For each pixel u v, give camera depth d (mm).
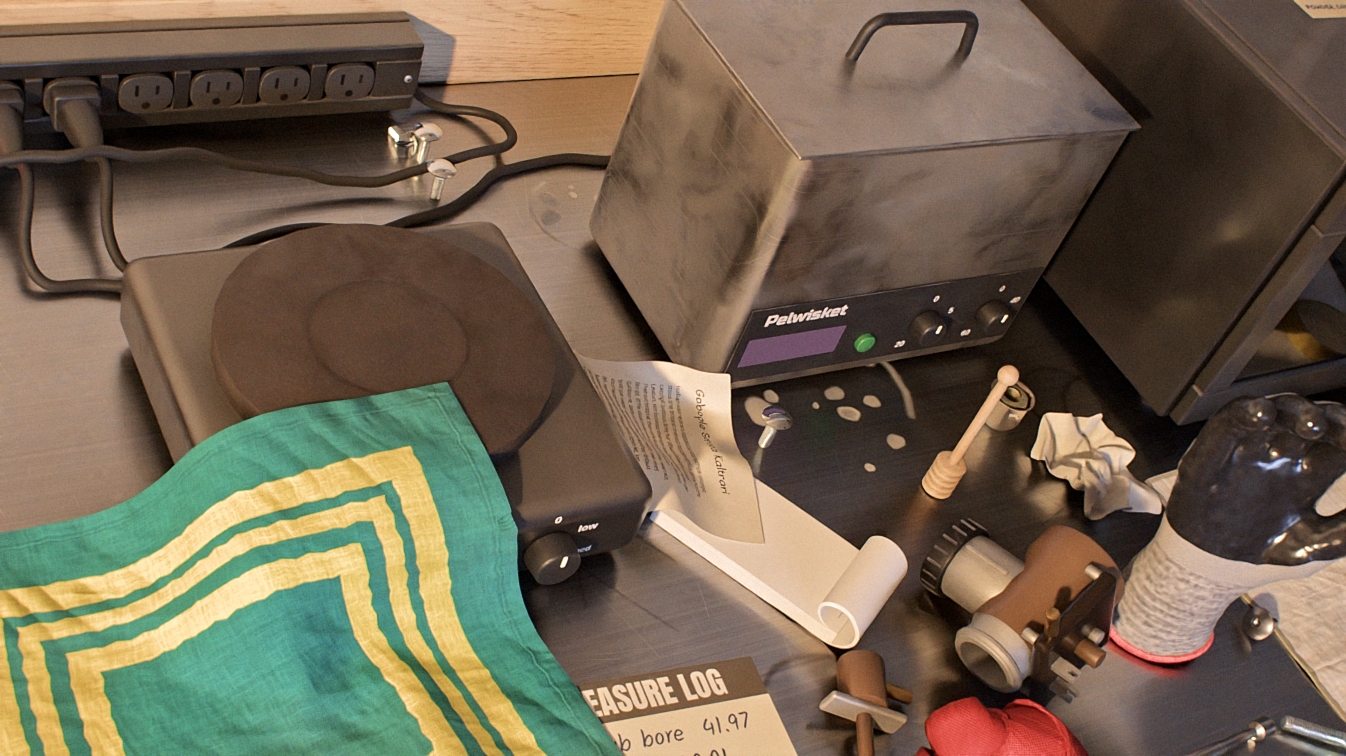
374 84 1075
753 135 896
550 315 934
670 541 920
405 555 789
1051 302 1195
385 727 774
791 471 989
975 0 1051
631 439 930
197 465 789
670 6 947
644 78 985
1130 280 1114
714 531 915
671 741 824
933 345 1081
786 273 939
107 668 758
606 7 1175
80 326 902
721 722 842
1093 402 1126
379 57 1059
